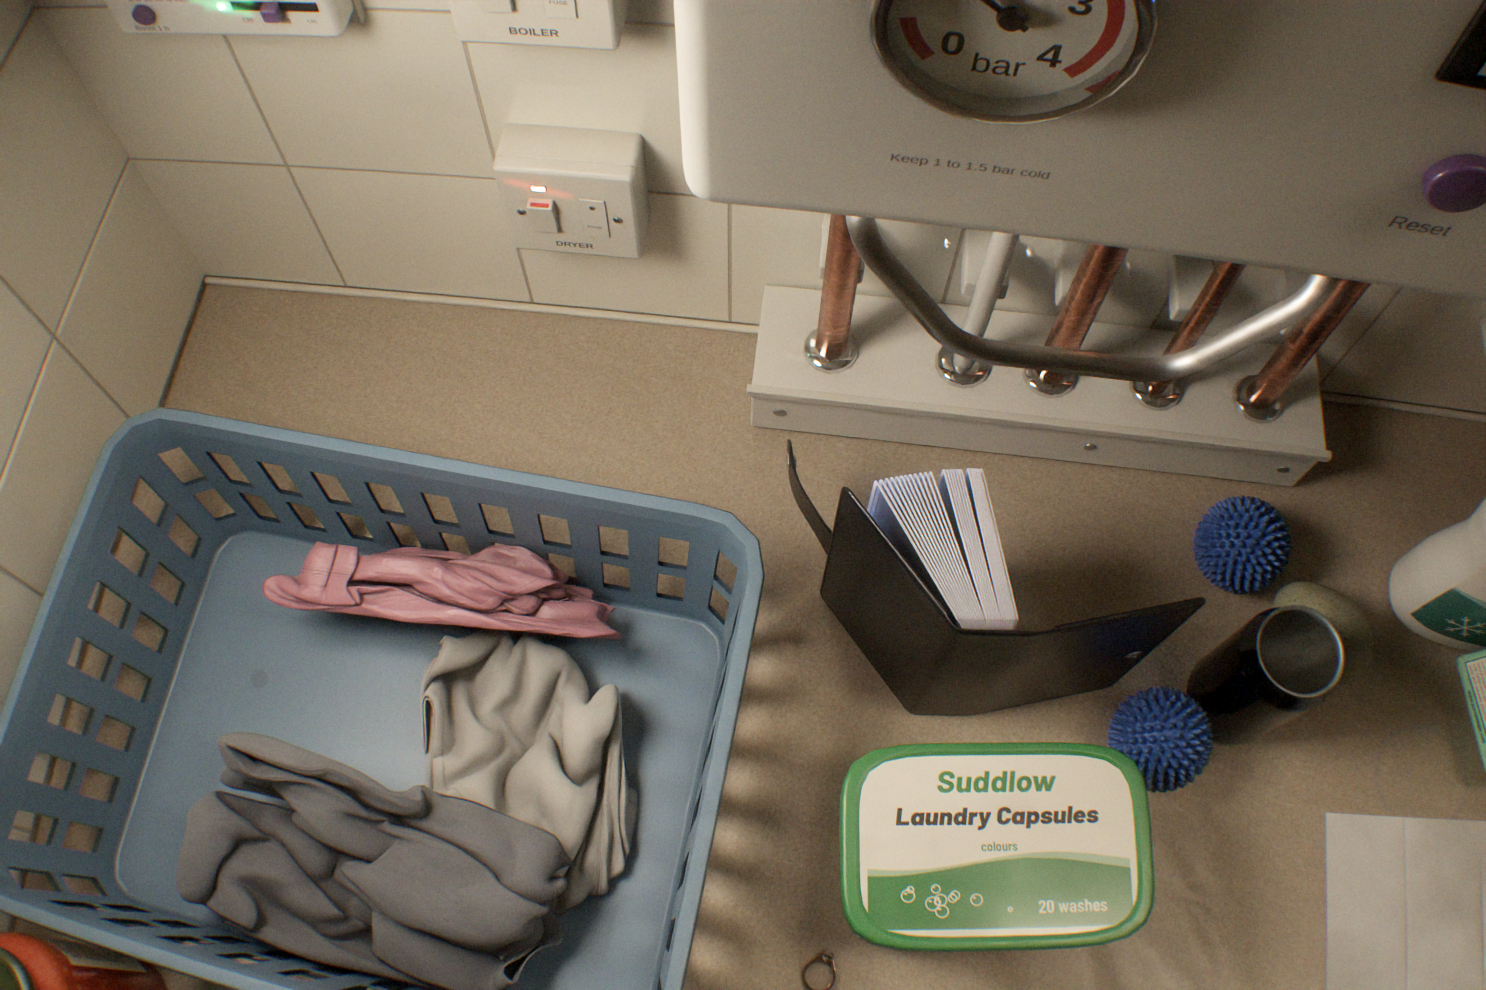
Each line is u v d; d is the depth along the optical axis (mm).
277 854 672
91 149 734
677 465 853
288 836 678
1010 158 252
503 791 730
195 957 580
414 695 782
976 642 622
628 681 785
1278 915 716
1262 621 686
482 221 814
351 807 659
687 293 867
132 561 825
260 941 711
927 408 796
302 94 707
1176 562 818
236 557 823
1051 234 275
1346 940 706
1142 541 825
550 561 824
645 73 662
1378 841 732
